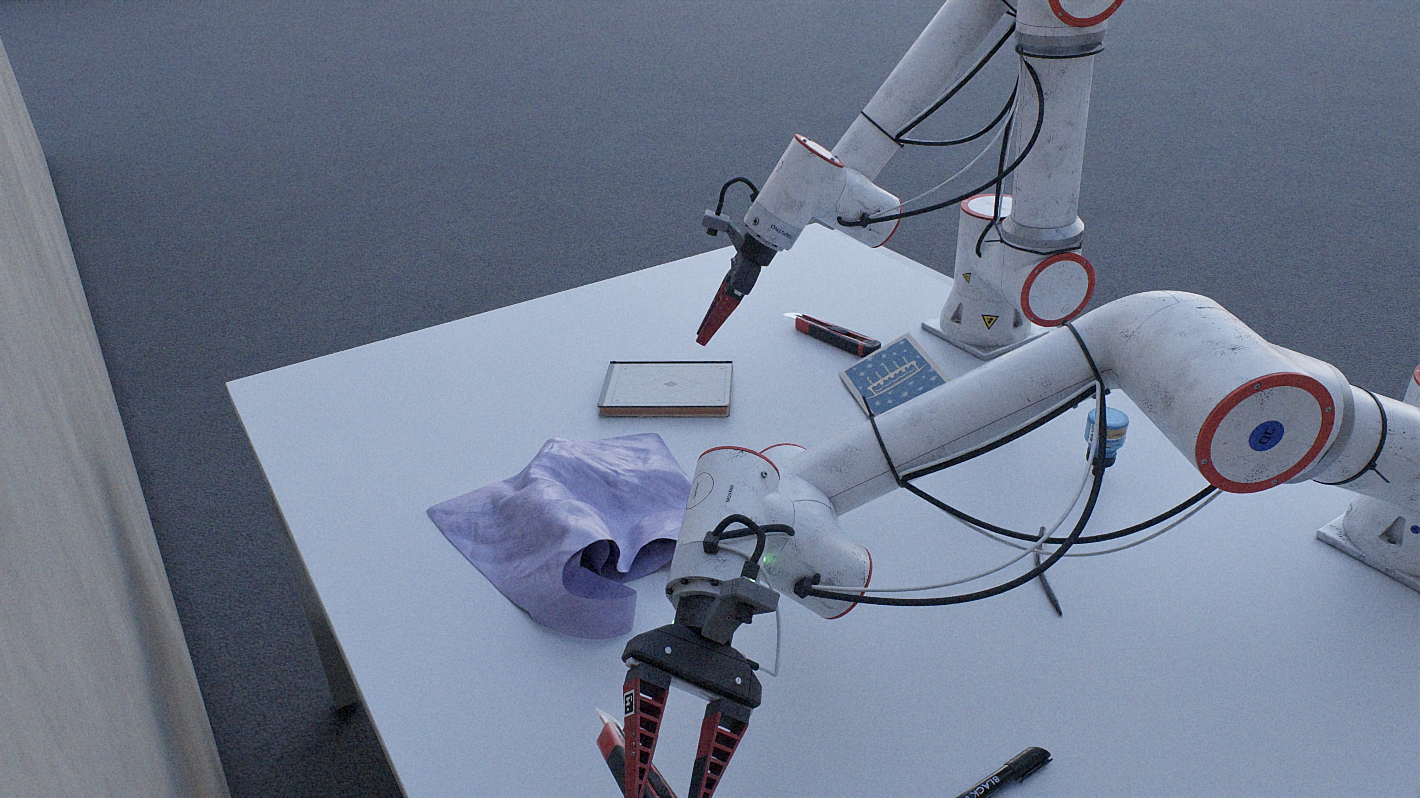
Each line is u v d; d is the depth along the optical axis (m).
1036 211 1.423
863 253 2.027
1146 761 0.950
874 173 1.490
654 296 1.880
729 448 0.921
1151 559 1.198
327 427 1.512
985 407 0.988
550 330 1.770
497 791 0.943
